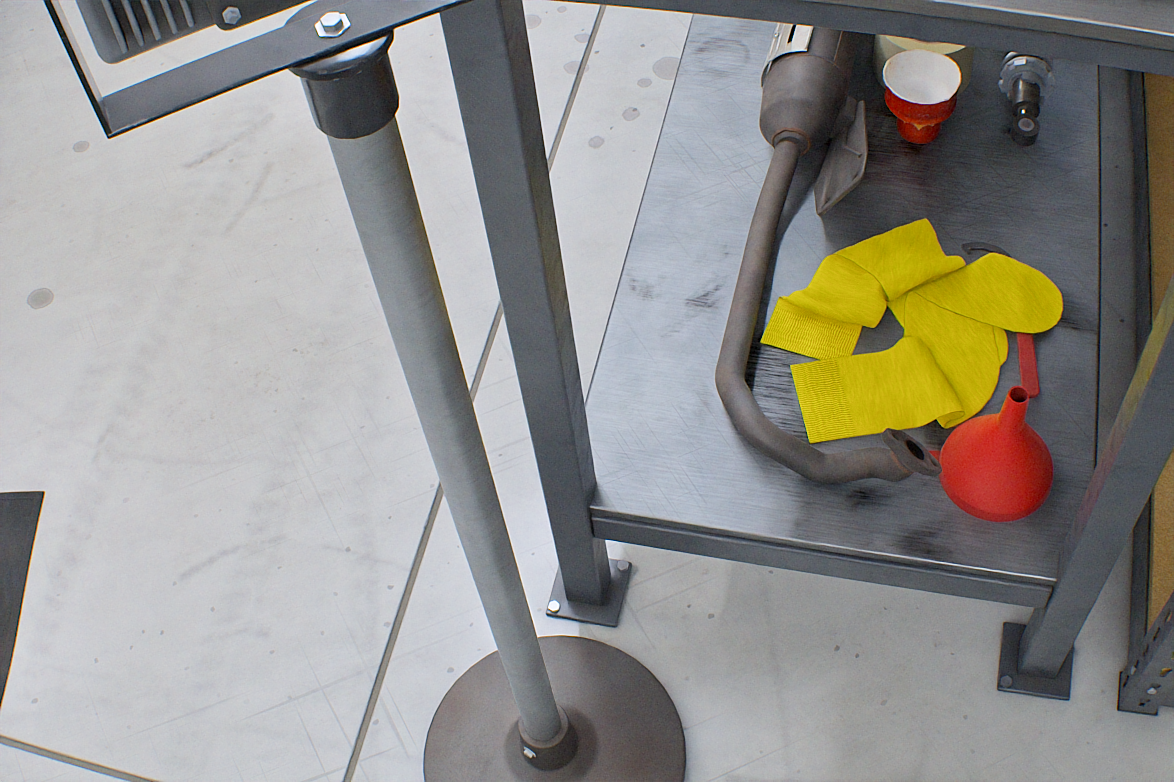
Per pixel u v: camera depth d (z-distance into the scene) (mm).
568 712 1329
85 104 1954
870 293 1361
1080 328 1341
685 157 1512
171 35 517
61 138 1918
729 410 1277
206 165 1854
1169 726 1301
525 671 1115
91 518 1549
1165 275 1492
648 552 1468
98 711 1411
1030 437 1202
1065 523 1222
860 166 1373
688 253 1435
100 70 1995
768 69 1581
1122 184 1702
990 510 1221
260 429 1599
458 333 1653
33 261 1785
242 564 1499
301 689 1410
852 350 1347
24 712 1415
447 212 1764
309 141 1861
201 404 1627
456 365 780
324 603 1465
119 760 1377
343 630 1445
